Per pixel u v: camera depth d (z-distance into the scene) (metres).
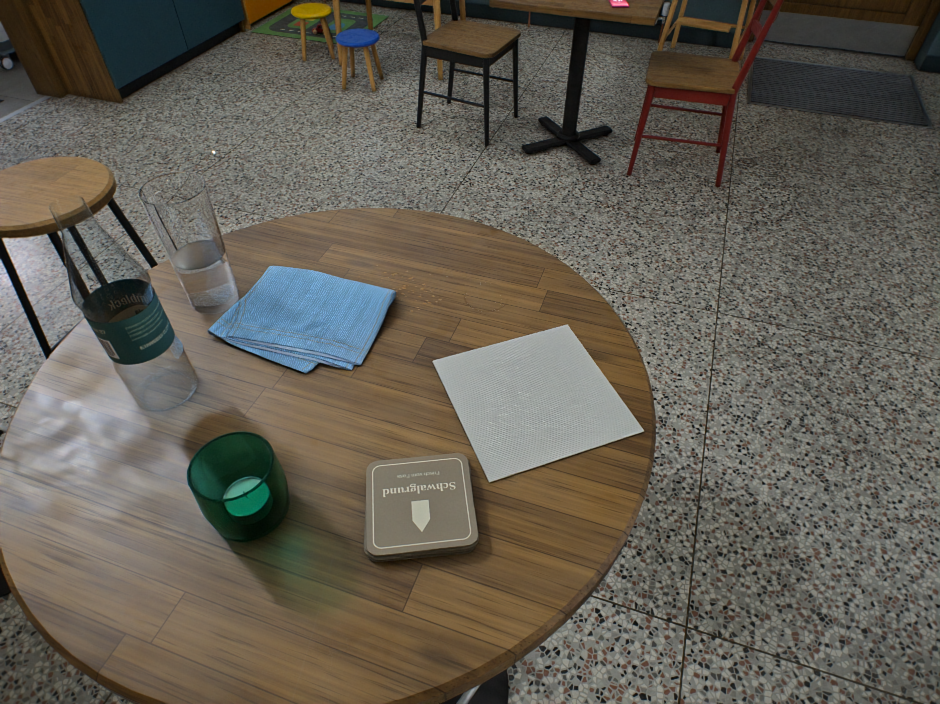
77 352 0.673
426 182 3.001
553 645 1.496
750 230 2.730
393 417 0.612
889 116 3.523
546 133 3.366
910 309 2.365
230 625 0.470
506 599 0.486
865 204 2.883
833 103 3.641
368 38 3.583
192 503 0.544
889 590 1.595
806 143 3.301
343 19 4.627
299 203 2.864
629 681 1.440
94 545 0.516
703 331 2.273
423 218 0.858
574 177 3.041
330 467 0.571
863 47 4.190
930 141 3.325
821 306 2.375
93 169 1.577
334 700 0.435
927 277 2.503
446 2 4.671
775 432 1.950
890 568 1.637
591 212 2.824
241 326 0.688
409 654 0.457
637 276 2.498
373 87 3.719
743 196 2.927
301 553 0.512
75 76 3.574
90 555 0.509
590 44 4.306
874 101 3.663
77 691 1.420
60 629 0.468
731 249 2.630
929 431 1.956
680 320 2.315
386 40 4.340
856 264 2.561
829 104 3.631
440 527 0.516
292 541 0.519
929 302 2.395
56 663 1.461
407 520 0.521
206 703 0.433
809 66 4.035
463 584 0.494
